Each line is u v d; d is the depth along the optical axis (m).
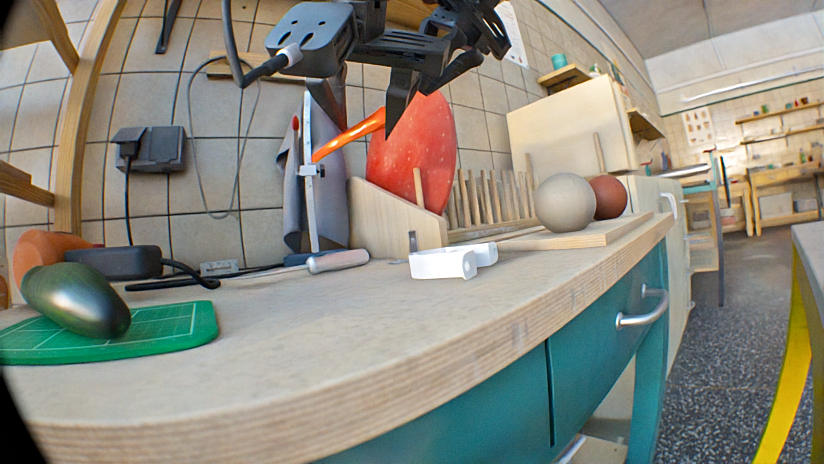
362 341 0.106
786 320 0.898
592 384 0.227
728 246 2.773
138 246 0.164
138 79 0.326
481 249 0.260
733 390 0.684
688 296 1.345
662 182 0.970
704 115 3.771
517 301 0.139
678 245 1.120
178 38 0.384
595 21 2.374
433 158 0.437
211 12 0.433
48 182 0.172
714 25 3.039
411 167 0.483
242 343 0.099
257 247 0.493
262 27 0.526
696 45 3.650
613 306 0.272
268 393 0.061
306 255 0.414
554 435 0.181
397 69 0.231
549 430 0.176
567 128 0.863
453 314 0.133
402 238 0.423
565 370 0.197
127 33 0.289
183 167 0.393
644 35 3.611
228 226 0.458
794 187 2.679
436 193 0.428
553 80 1.295
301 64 0.143
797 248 0.175
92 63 0.205
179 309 0.136
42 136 0.154
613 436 0.671
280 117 0.554
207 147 0.441
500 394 0.148
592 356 0.230
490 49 0.316
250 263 0.478
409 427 0.108
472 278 0.215
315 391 0.068
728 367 0.833
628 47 3.513
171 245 0.373
